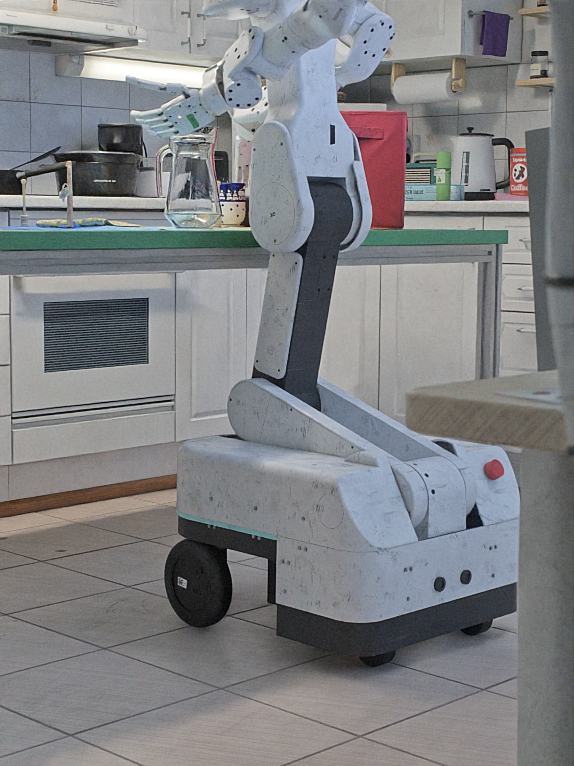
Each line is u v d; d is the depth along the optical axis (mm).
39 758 2256
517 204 4142
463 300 4343
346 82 3160
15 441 3982
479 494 2872
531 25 4803
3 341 3924
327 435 2857
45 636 2908
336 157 2960
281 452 2878
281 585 2746
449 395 891
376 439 2974
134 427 4285
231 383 4558
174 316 4356
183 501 2943
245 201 3687
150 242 2844
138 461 4399
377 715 2462
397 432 2931
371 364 4622
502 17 4647
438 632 2772
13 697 2539
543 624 926
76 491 4231
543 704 932
